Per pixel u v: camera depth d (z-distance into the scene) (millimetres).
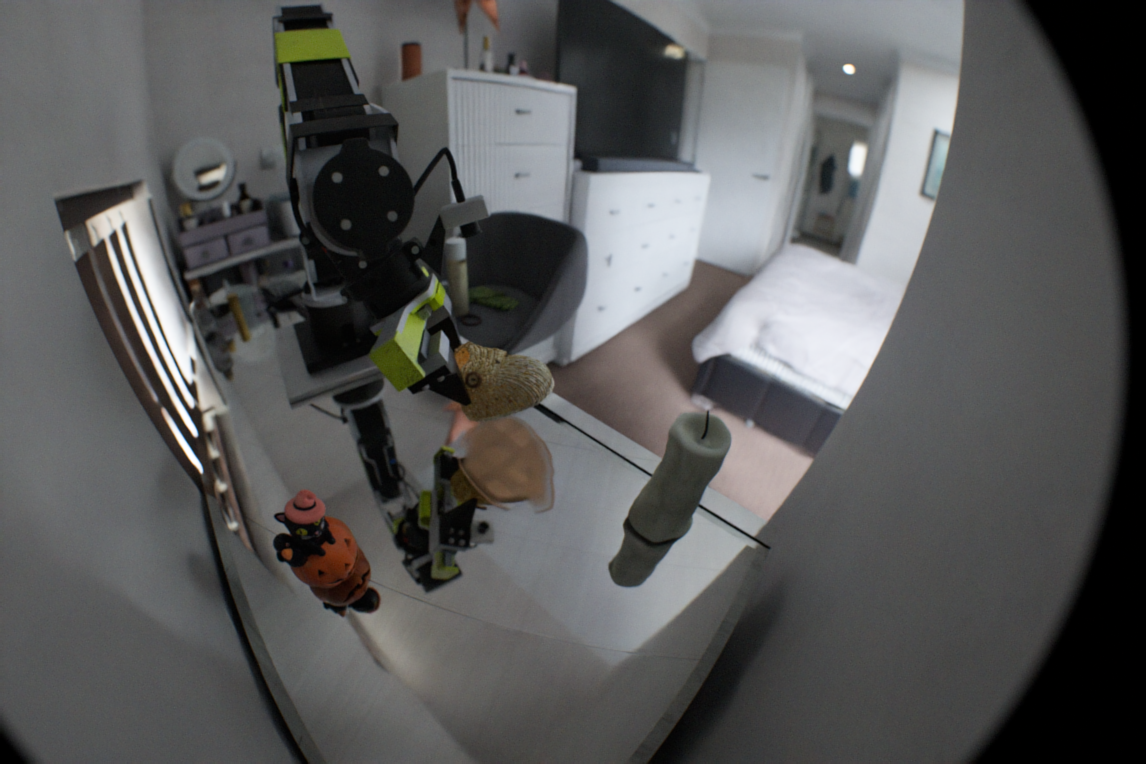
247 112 878
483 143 1074
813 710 88
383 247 207
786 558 283
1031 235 62
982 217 112
